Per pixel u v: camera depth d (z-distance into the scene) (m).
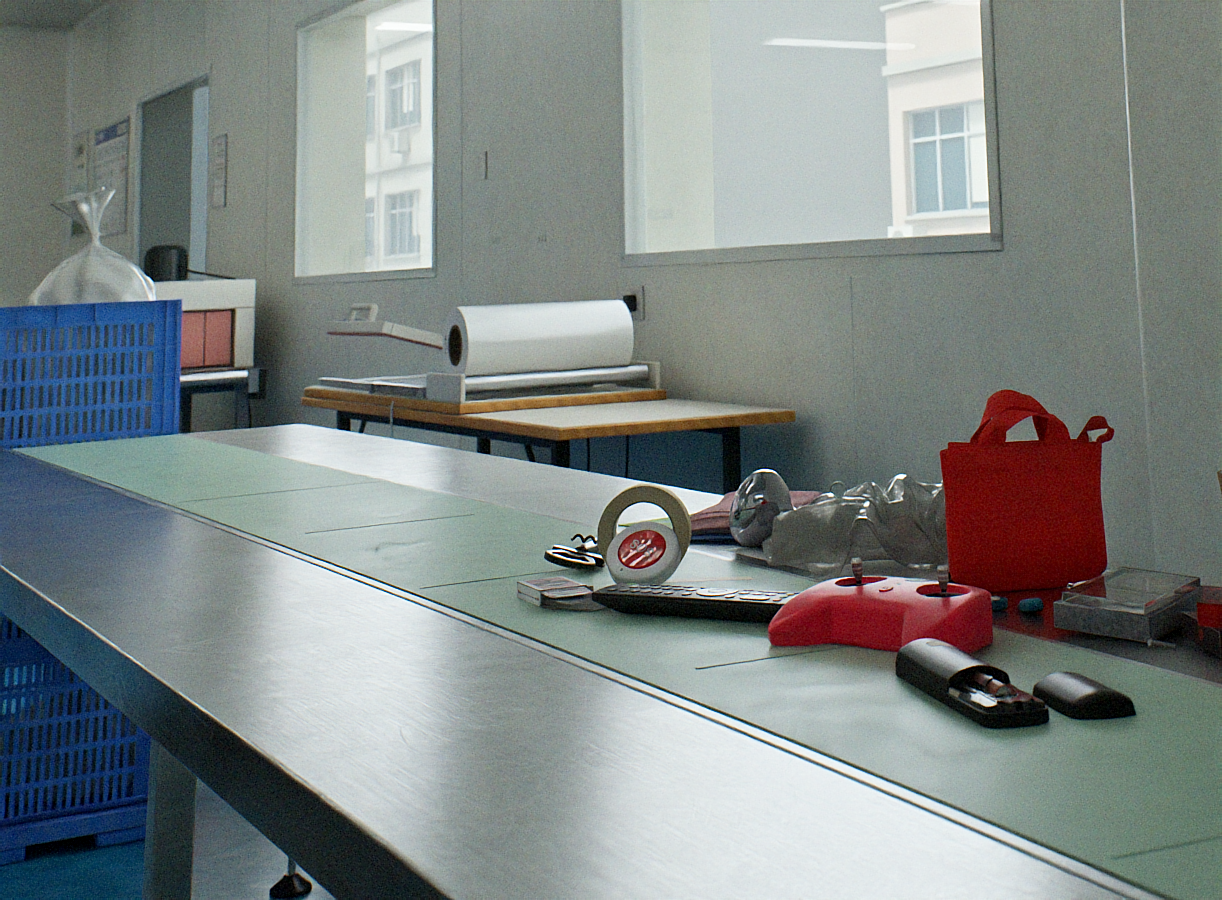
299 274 7.421
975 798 1.017
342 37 7.706
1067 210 3.239
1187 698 1.238
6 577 2.072
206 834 3.911
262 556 2.061
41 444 3.938
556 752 1.151
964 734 1.152
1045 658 1.366
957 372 3.505
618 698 1.287
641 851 0.951
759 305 4.174
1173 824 0.968
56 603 1.828
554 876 0.919
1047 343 3.274
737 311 4.262
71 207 4.180
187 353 7.303
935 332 3.572
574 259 5.077
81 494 2.841
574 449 5.019
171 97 10.334
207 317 7.354
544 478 2.728
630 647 1.448
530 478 2.736
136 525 2.410
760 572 1.783
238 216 8.233
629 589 1.594
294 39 7.593
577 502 2.415
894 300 3.699
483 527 2.192
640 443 4.672
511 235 5.482
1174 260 2.718
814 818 0.995
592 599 1.594
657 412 3.986
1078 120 3.221
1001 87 3.417
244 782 1.220
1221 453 2.625
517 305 4.352
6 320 3.942
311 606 1.719
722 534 2.026
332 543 2.119
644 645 1.454
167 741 1.403
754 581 1.733
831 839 0.959
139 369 4.064
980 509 1.652
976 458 1.659
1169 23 2.744
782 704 1.242
